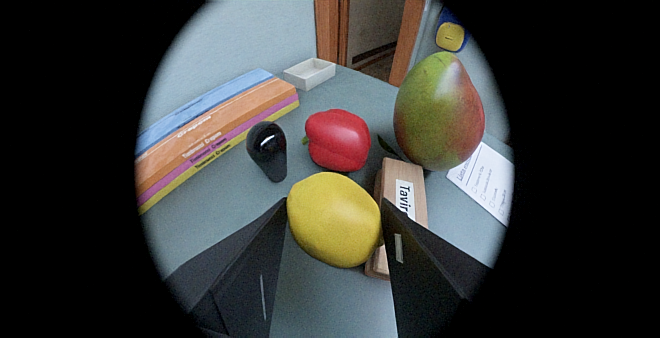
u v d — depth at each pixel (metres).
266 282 0.071
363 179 0.216
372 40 2.592
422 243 0.055
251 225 0.070
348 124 0.176
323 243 0.076
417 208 0.146
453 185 0.204
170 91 0.289
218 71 0.348
